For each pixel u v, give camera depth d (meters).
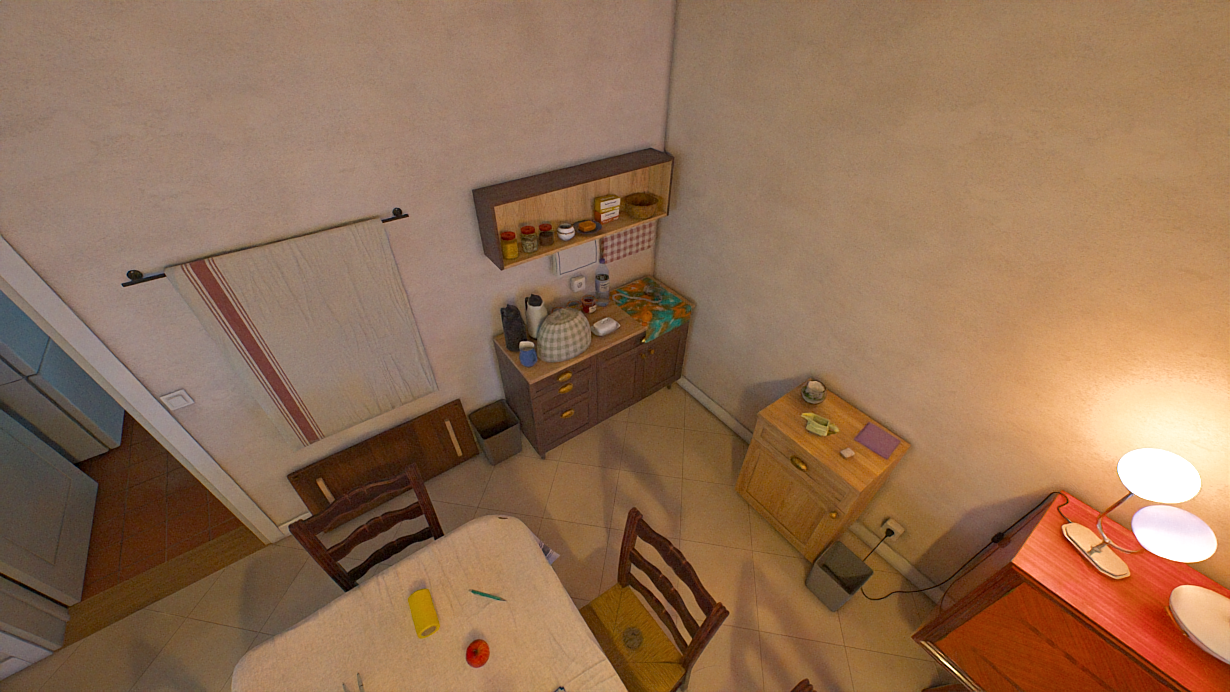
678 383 3.475
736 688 2.027
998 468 1.818
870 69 1.653
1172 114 1.149
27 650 2.036
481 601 1.592
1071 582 1.394
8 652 1.991
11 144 1.268
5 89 1.213
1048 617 1.432
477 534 1.765
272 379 1.966
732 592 2.335
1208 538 1.199
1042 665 1.508
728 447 3.030
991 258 1.572
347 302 1.978
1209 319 1.227
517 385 2.604
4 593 1.984
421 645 1.489
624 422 3.190
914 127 1.610
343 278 1.914
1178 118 1.144
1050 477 1.680
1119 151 1.244
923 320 1.836
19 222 1.353
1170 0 1.089
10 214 1.334
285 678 1.411
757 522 2.627
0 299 2.507
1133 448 1.457
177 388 1.837
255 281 1.729
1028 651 1.529
